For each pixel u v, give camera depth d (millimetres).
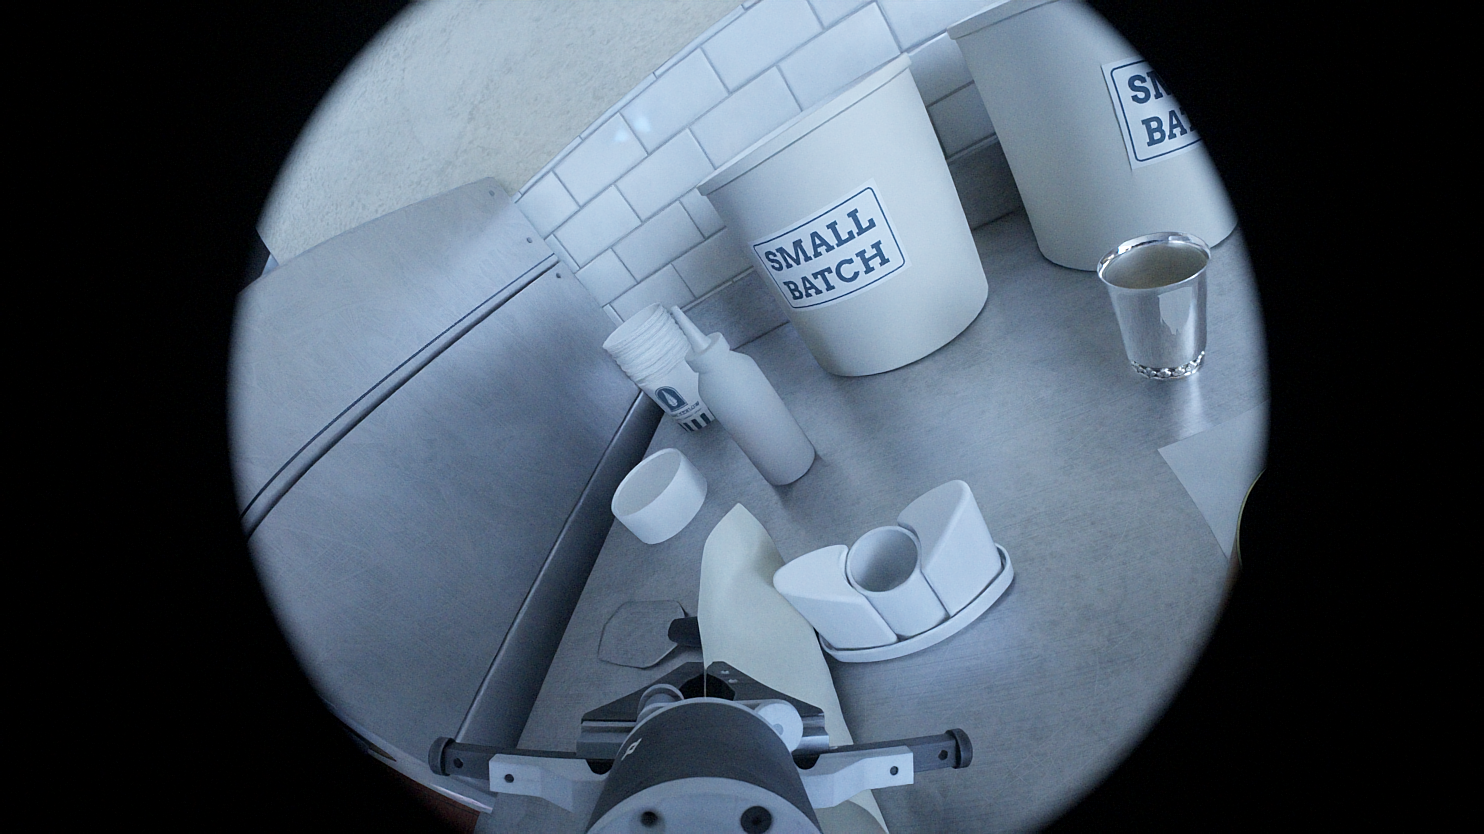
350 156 713
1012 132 388
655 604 407
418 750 327
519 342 614
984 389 387
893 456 389
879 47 550
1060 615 225
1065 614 224
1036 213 435
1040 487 289
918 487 349
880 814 188
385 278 471
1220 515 204
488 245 625
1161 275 287
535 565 509
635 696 169
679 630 348
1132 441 271
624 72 606
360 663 322
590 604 469
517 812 304
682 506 478
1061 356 362
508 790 119
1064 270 444
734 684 186
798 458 427
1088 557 238
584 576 562
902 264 416
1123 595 212
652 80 609
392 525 393
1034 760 181
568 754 132
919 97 394
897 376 473
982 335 444
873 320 450
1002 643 232
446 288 540
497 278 619
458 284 558
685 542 461
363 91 640
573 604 532
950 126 593
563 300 723
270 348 342
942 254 425
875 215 391
